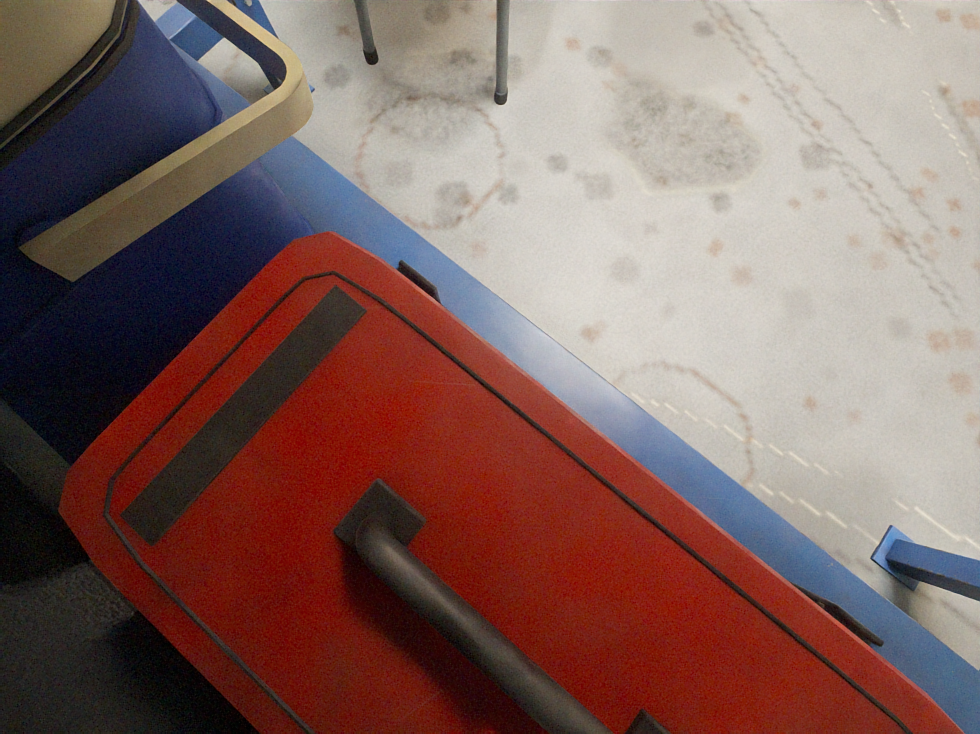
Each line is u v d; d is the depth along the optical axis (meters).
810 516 0.578
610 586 0.176
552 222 0.656
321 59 0.707
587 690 0.169
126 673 0.311
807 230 0.658
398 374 0.192
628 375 0.612
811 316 0.632
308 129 0.682
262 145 0.236
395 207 0.658
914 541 0.573
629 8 0.733
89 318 0.236
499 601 0.175
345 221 0.431
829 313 0.633
